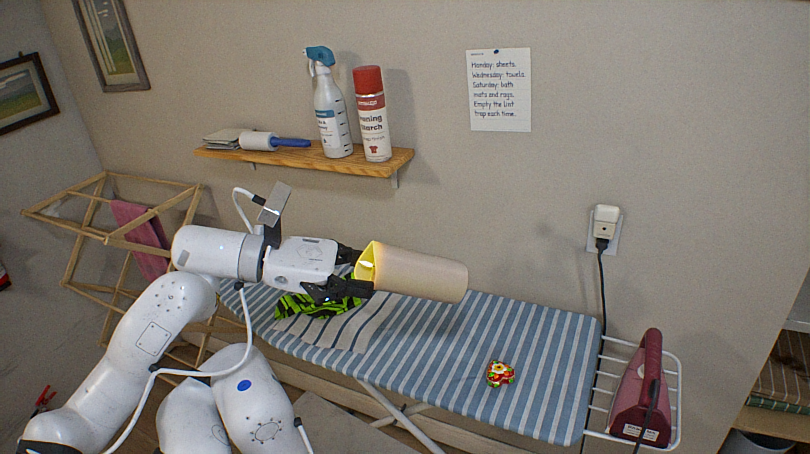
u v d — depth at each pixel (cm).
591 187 96.7
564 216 103.1
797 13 64.2
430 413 171.0
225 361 65.4
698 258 93.8
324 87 101.9
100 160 185.4
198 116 141.1
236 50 120.1
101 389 56.8
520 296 121.3
